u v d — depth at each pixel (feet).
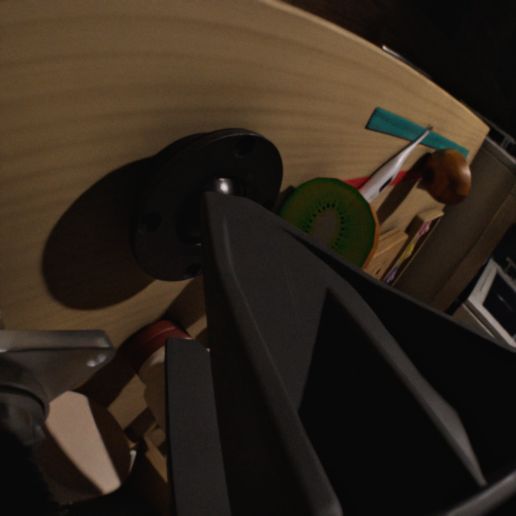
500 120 13.309
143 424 0.974
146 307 0.576
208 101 0.373
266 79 0.402
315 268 0.239
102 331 0.300
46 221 0.329
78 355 0.267
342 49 0.440
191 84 0.340
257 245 0.237
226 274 0.192
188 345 0.418
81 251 0.396
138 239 0.363
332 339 0.198
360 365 0.180
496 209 1.636
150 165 0.379
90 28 0.217
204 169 0.359
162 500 1.113
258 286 0.210
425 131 0.870
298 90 0.453
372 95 0.579
